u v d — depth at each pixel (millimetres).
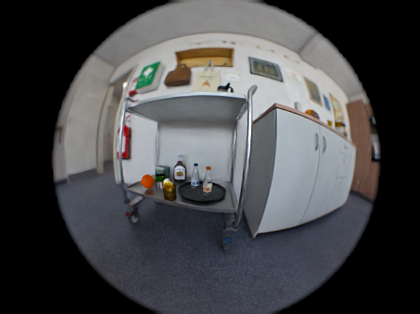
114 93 1719
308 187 464
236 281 224
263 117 608
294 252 318
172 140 936
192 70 837
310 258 200
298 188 468
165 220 661
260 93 840
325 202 469
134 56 778
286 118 429
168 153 952
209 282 222
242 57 783
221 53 717
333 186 450
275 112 443
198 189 690
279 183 470
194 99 432
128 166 1000
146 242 388
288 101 827
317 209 478
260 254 390
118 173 1026
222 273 282
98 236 179
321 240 285
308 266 150
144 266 212
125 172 1014
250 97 385
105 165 1754
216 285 204
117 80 879
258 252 409
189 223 685
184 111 605
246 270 290
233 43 737
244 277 244
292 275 154
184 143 934
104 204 514
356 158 576
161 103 450
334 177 441
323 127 411
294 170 458
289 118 428
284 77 784
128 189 470
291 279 129
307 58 555
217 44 760
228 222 519
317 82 716
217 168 946
